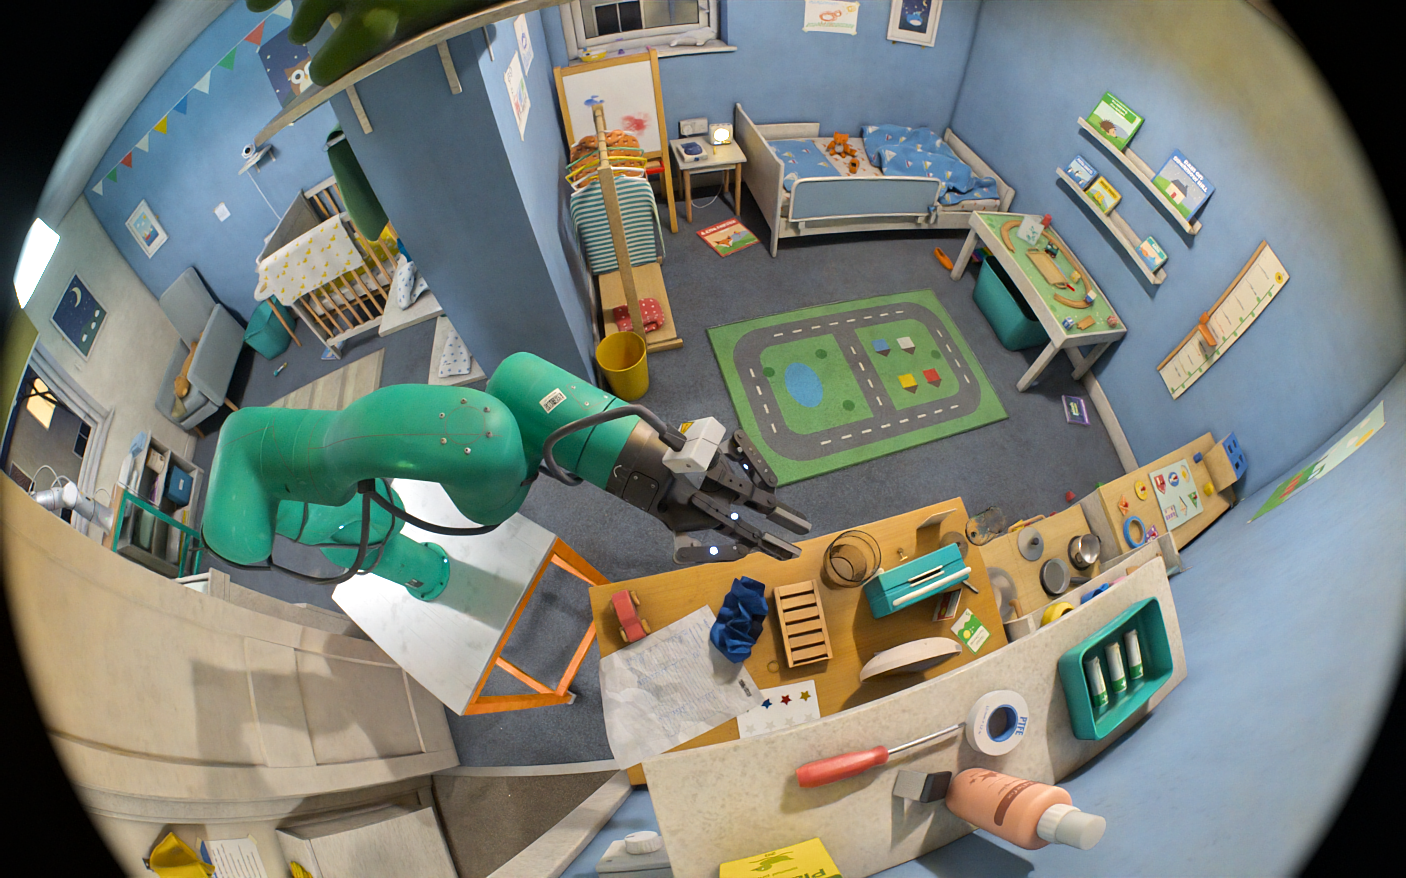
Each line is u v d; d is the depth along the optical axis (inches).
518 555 34.68
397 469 10.97
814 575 35.12
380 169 29.48
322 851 21.49
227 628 23.26
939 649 25.78
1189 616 17.52
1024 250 70.05
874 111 88.26
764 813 11.13
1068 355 81.12
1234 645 9.71
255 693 23.58
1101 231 60.97
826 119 89.90
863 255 91.91
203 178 43.49
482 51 25.20
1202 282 41.30
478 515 14.32
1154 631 11.58
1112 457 71.39
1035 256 69.20
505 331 54.01
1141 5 21.33
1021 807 7.16
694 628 33.68
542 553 34.75
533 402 14.66
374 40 13.25
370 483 11.37
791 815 11.07
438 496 36.80
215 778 13.52
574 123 69.71
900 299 86.29
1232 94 16.65
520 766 53.74
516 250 43.89
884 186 76.47
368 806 36.39
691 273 89.71
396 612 32.47
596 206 55.37
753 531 16.05
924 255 92.52
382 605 32.65
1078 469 70.64
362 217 34.31
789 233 86.02
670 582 35.17
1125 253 57.02
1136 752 8.85
